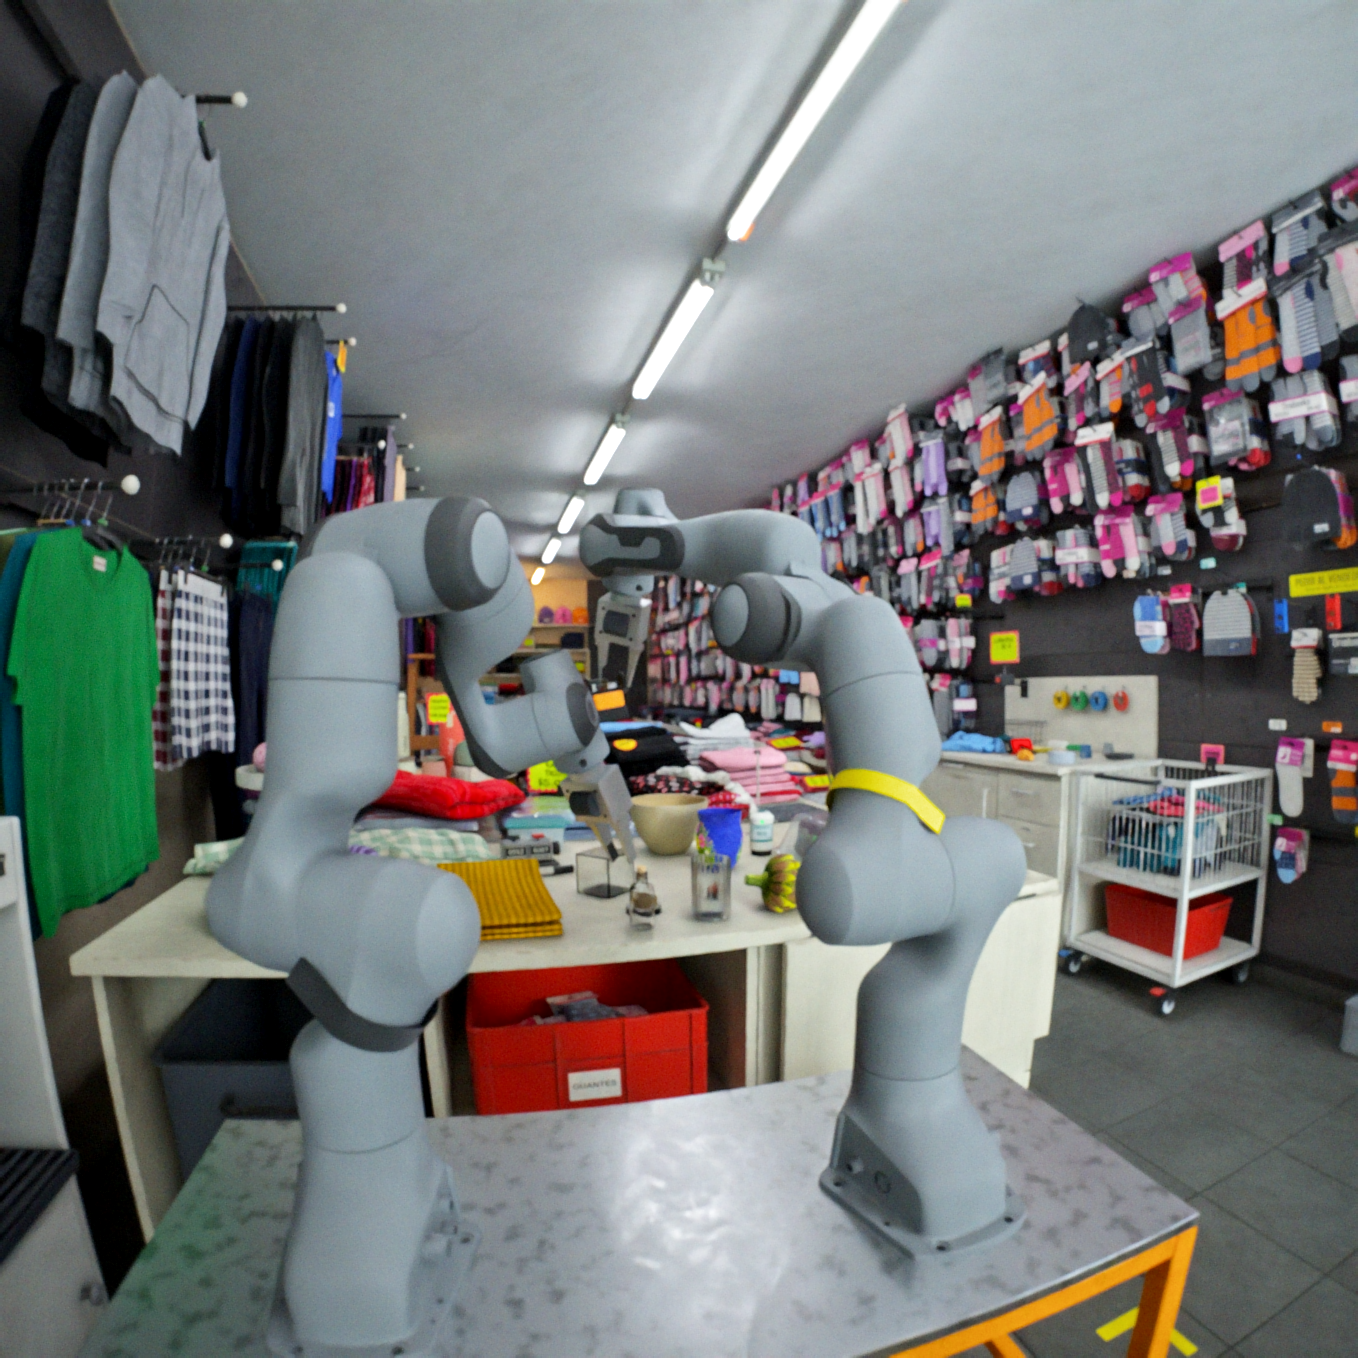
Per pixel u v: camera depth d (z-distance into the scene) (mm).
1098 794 2558
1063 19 1301
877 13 1287
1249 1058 1658
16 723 879
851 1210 598
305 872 512
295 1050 504
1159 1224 519
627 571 1115
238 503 1947
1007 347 3159
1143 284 2446
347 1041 485
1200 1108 1475
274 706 507
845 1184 633
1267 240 1976
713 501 6411
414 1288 450
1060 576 3147
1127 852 2329
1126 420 2742
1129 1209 547
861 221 2246
